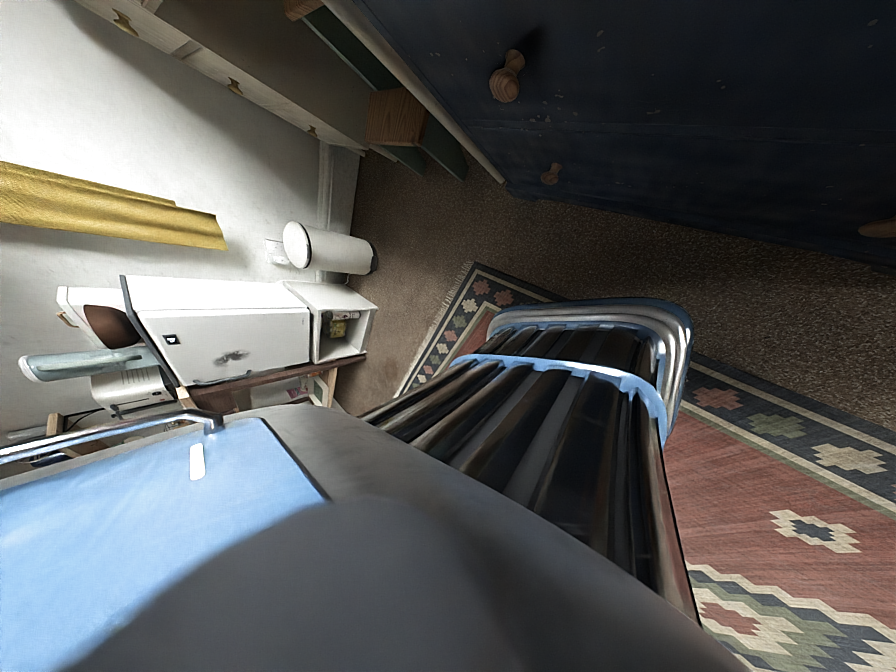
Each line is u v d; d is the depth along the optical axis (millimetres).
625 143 288
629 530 96
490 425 186
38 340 793
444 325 970
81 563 51
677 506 613
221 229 891
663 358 371
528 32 198
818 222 303
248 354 941
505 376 252
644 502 106
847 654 491
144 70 578
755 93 181
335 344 1455
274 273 1138
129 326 664
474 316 856
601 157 335
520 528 64
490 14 195
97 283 785
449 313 931
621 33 174
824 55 146
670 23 158
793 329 415
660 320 394
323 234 922
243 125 743
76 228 628
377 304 1257
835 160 211
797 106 179
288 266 1158
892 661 453
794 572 506
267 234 1001
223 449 95
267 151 820
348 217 1157
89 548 54
